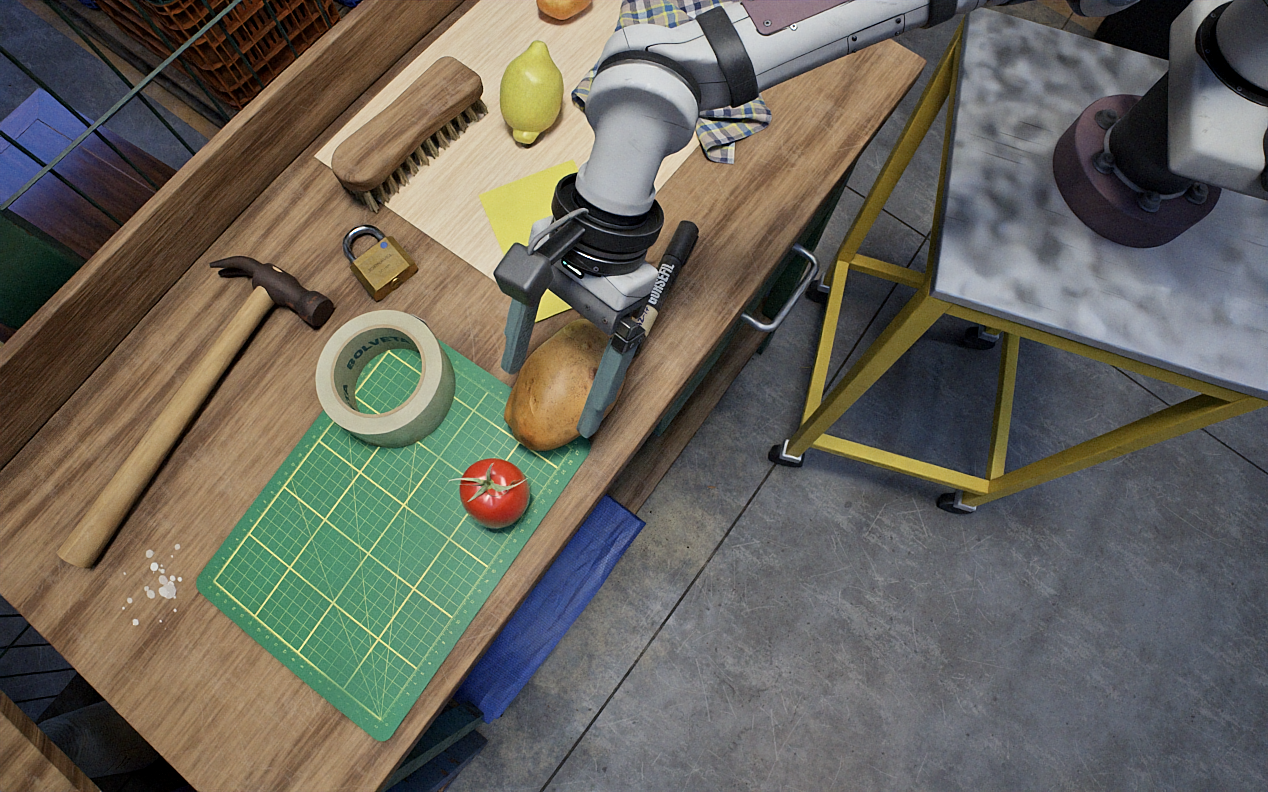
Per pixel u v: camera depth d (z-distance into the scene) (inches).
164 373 23.78
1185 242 27.20
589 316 17.62
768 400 58.65
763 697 52.16
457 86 24.90
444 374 22.23
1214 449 58.21
